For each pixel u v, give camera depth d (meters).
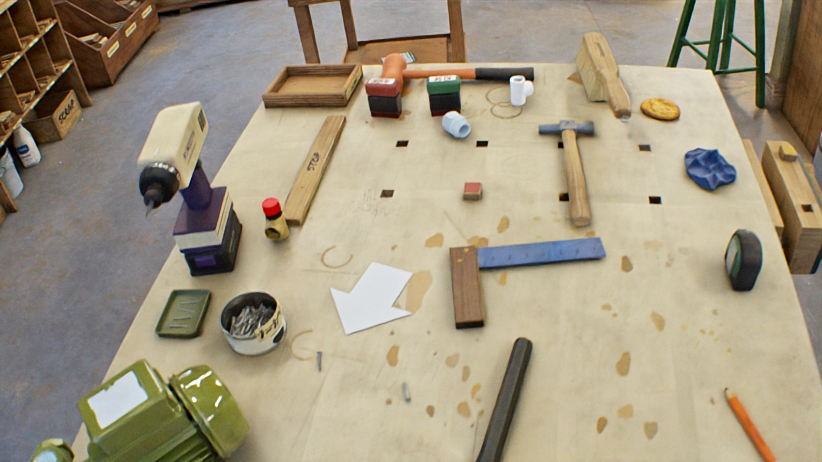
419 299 0.913
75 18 3.543
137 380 0.646
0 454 1.755
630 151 1.110
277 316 0.860
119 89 3.558
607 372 0.785
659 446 0.699
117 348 2.052
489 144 1.168
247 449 0.762
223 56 3.649
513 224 1.004
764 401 0.716
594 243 0.941
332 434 0.767
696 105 1.203
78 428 1.819
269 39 3.734
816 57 2.219
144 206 2.629
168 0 4.379
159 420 0.637
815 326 1.775
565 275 0.914
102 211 2.649
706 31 3.283
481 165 1.124
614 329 0.833
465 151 1.160
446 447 0.738
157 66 3.709
